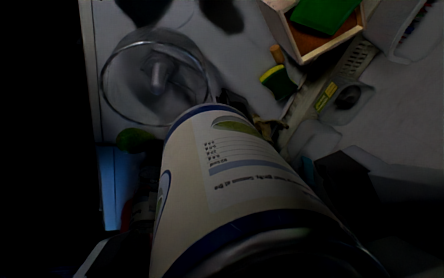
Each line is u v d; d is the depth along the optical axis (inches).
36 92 56.56
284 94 21.32
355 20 13.58
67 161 62.62
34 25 46.78
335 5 11.87
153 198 21.82
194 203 2.63
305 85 22.90
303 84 23.13
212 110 5.45
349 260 2.22
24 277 44.84
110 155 24.78
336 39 13.99
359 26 13.65
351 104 19.15
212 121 4.72
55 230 48.60
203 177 2.99
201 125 4.65
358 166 2.26
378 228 2.12
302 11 11.89
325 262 2.18
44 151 59.11
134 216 20.43
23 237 46.36
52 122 63.15
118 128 22.46
